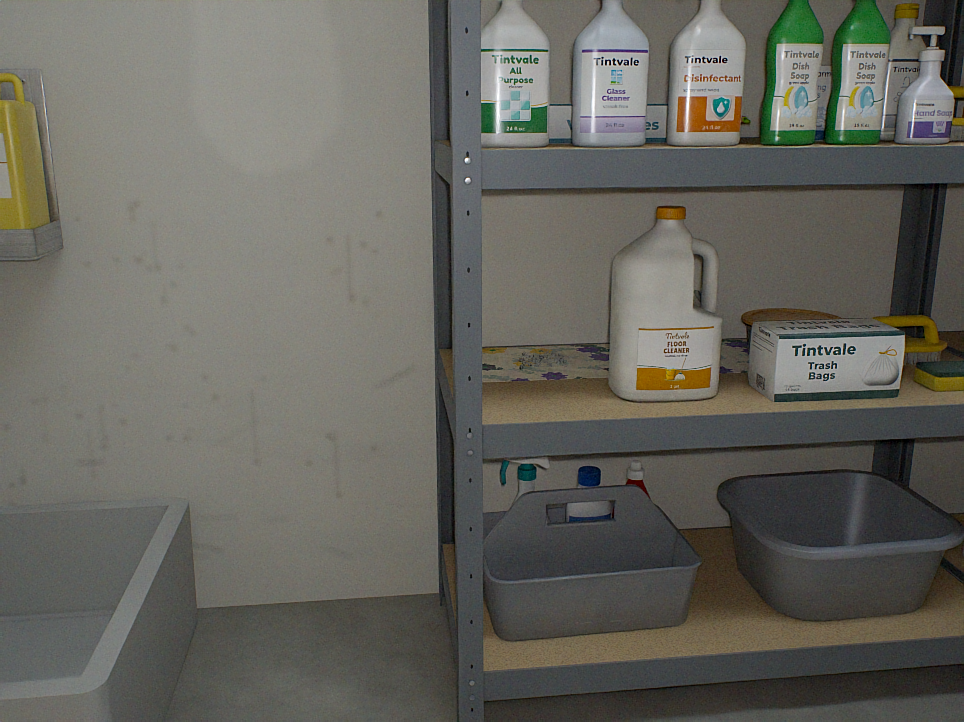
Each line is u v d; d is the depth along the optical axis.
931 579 1.539
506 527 1.535
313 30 1.551
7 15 1.489
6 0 1.483
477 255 1.218
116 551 1.686
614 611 1.480
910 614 1.547
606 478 1.835
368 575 1.827
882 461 1.880
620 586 1.464
